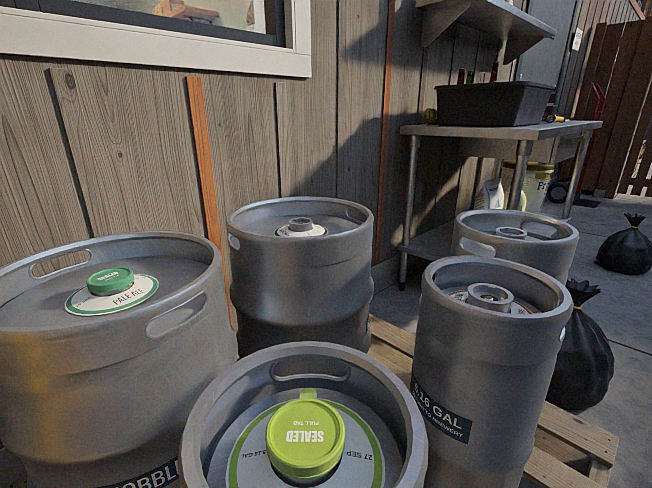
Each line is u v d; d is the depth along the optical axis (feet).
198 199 3.445
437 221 7.372
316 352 1.280
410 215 5.827
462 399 1.675
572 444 3.026
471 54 6.556
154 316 1.578
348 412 1.220
